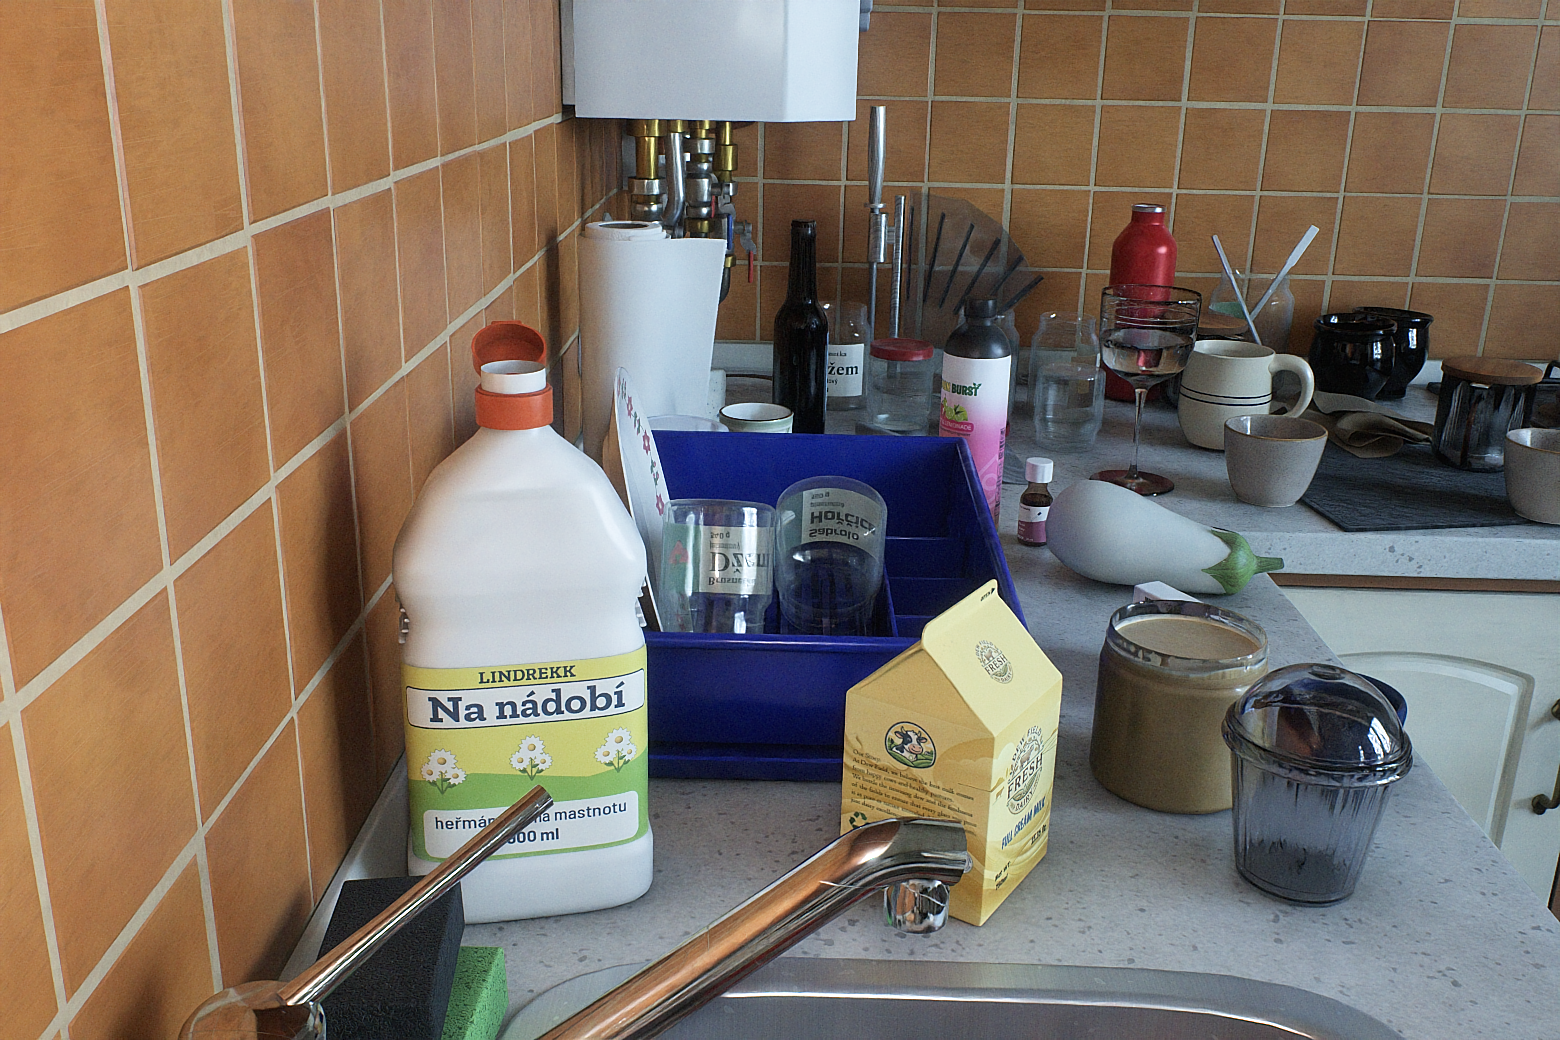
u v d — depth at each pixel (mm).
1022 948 679
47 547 405
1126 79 1700
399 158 747
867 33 1690
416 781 662
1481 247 1754
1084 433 1551
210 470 516
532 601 640
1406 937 694
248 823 561
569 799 674
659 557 954
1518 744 1338
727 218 1462
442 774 658
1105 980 654
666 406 1223
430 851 672
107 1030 449
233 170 530
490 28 954
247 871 562
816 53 1238
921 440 1106
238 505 543
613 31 1218
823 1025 649
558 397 1266
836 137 1729
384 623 742
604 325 1181
